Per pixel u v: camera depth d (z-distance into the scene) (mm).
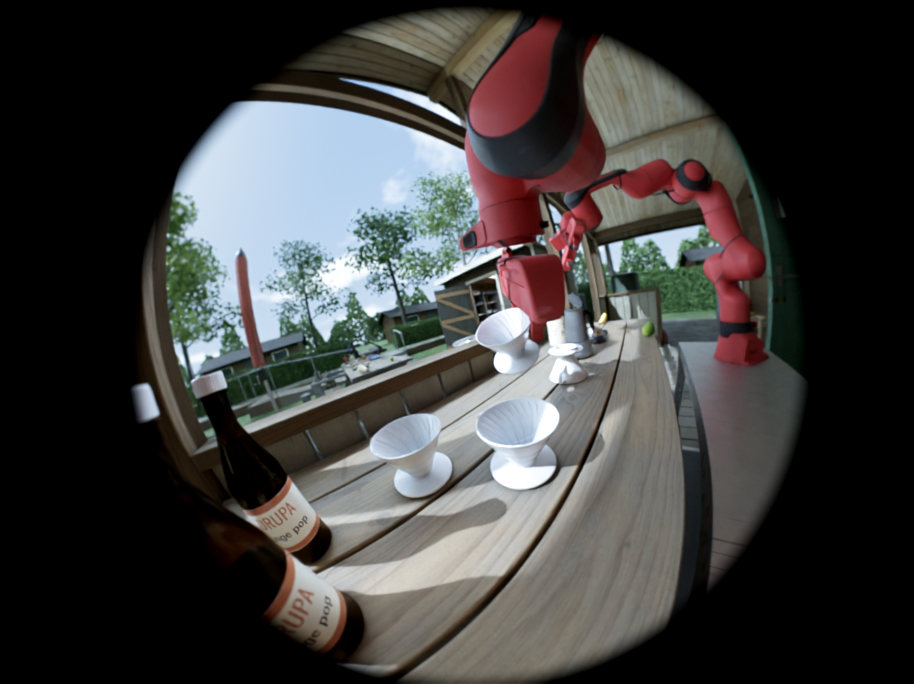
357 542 133
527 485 181
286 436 260
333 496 201
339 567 101
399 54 344
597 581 69
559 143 79
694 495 341
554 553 104
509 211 192
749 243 187
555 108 59
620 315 2632
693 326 2559
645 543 78
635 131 753
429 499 197
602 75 414
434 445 210
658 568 54
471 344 637
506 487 196
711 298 3096
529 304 206
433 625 59
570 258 583
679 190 303
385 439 237
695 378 355
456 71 511
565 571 86
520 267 183
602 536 103
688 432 792
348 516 168
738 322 283
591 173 133
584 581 73
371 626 52
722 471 124
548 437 168
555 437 260
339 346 6916
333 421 355
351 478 242
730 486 98
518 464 199
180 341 2190
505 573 98
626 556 77
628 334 660
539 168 101
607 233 2355
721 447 156
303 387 4623
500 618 62
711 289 3057
